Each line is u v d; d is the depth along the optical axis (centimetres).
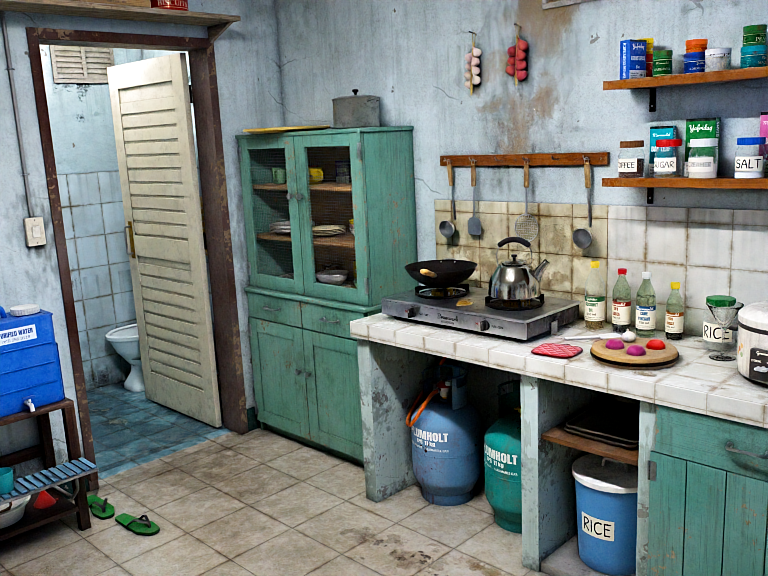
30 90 310.3
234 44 376.9
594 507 253.7
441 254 341.3
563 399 266.0
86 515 312.1
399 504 321.1
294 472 356.8
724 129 246.6
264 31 388.7
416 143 341.0
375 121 335.7
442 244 339.9
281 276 376.7
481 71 309.3
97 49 472.4
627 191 274.1
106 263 492.2
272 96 396.8
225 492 339.9
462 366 345.6
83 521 311.4
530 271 279.3
